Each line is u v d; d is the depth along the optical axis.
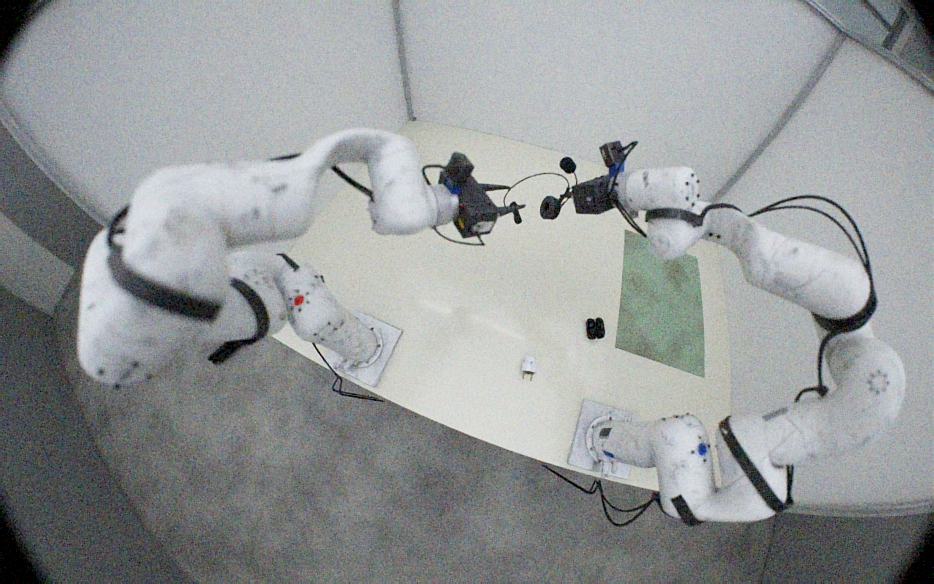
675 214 0.336
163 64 0.264
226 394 1.281
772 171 0.625
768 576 0.643
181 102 0.343
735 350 0.669
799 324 0.451
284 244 0.812
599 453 0.538
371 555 0.955
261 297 0.322
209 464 1.067
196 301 0.142
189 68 0.321
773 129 0.597
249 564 0.827
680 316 0.749
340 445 1.213
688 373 0.663
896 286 0.184
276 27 0.450
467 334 0.719
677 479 0.294
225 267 0.161
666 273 0.827
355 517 1.044
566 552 0.976
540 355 0.694
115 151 0.252
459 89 1.040
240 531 0.914
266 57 0.476
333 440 1.222
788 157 0.546
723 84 0.596
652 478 0.532
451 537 1.023
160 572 0.550
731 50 0.495
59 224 1.309
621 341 0.710
